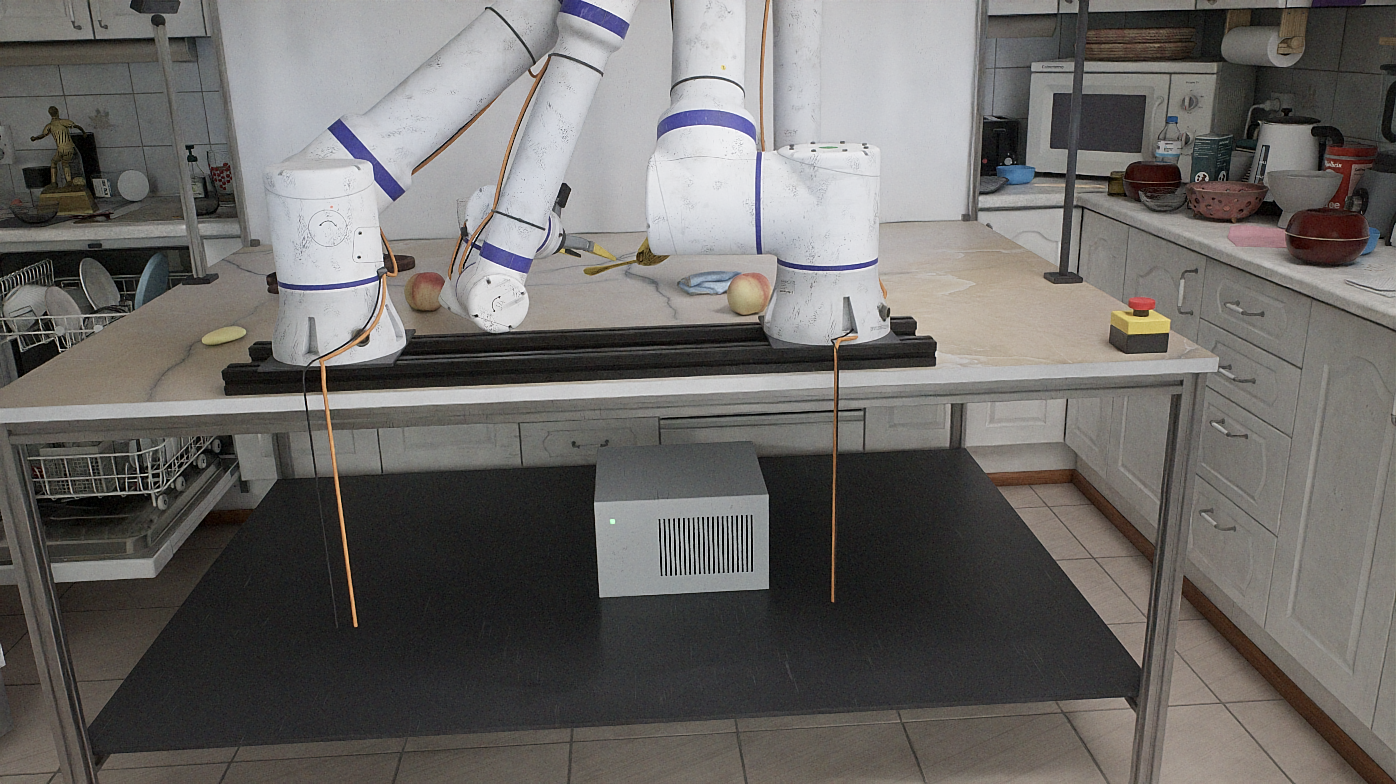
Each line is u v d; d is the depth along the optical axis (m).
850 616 2.284
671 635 2.232
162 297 2.370
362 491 2.968
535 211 1.844
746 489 2.363
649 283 2.378
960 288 2.262
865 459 3.092
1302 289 2.095
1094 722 2.311
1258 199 2.596
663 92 2.871
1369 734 2.115
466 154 2.890
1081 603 2.311
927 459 3.080
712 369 1.743
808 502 2.827
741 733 2.306
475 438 3.259
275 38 2.781
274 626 2.306
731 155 1.721
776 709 1.983
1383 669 1.958
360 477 3.061
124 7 3.102
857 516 2.741
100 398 1.718
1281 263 2.203
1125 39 3.222
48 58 3.375
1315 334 2.111
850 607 2.319
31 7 3.086
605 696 2.035
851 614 2.292
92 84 3.466
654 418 3.275
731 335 1.860
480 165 2.905
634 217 2.966
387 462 3.265
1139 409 2.864
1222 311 2.445
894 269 2.447
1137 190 2.912
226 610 2.375
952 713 2.353
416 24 2.788
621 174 2.927
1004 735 2.278
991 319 2.027
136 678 2.132
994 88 3.640
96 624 2.803
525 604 2.366
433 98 1.858
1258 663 2.468
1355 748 2.148
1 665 2.312
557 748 2.275
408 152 1.872
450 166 2.898
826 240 1.698
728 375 1.748
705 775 2.181
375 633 2.269
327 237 1.656
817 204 1.684
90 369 1.870
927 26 2.862
